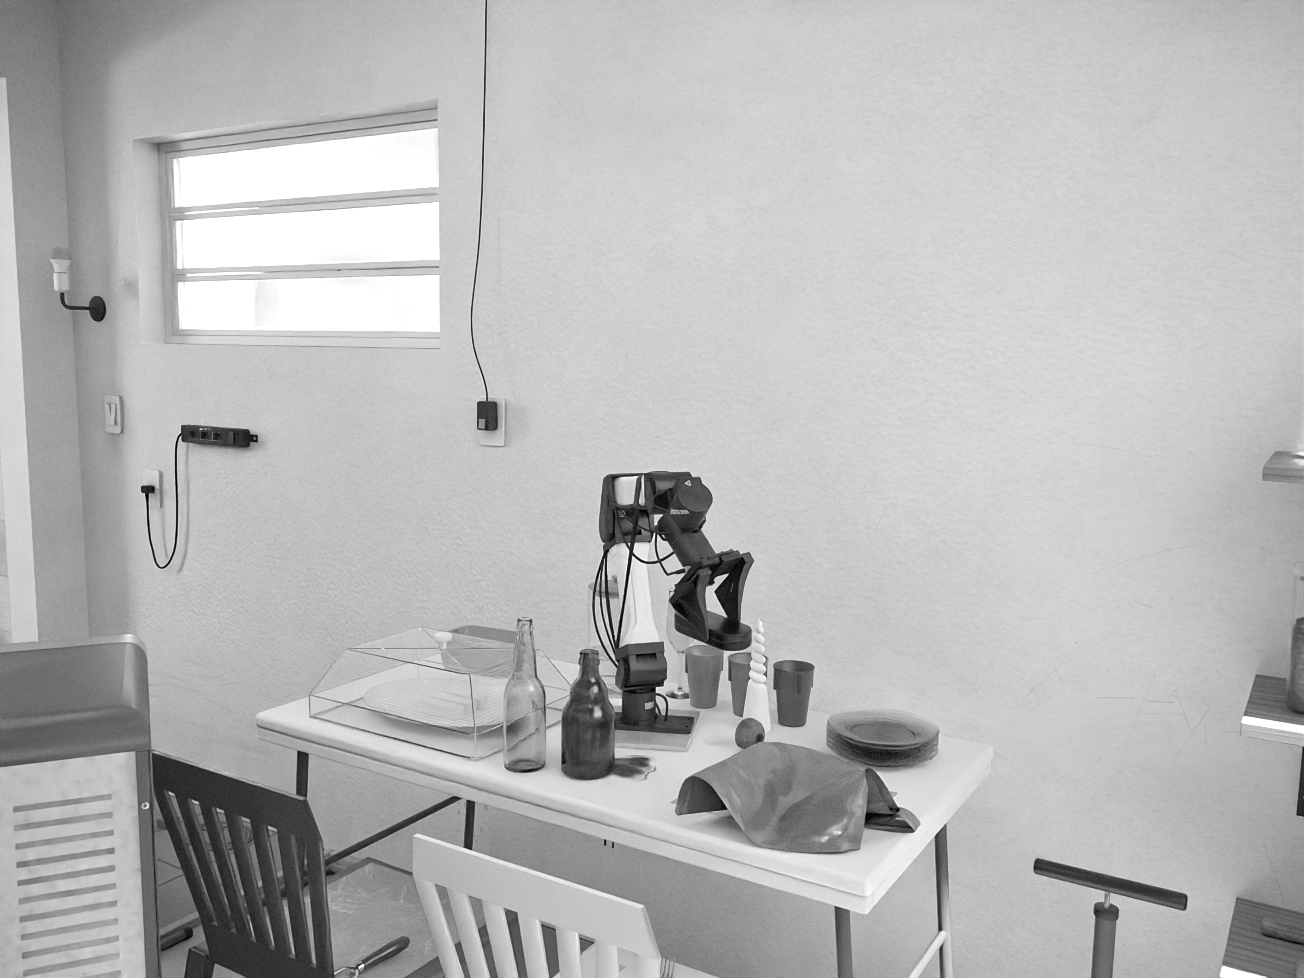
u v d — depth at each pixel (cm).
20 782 116.3
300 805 158.7
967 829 221.5
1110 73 194.1
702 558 175.4
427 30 271.9
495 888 141.7
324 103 292.3
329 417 303.2
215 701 341.6
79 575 368.7
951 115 209.0
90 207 349.0
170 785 175.9
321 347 302.1
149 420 344.4
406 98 277.6
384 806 307.6
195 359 330.0
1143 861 204.7
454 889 146.2
